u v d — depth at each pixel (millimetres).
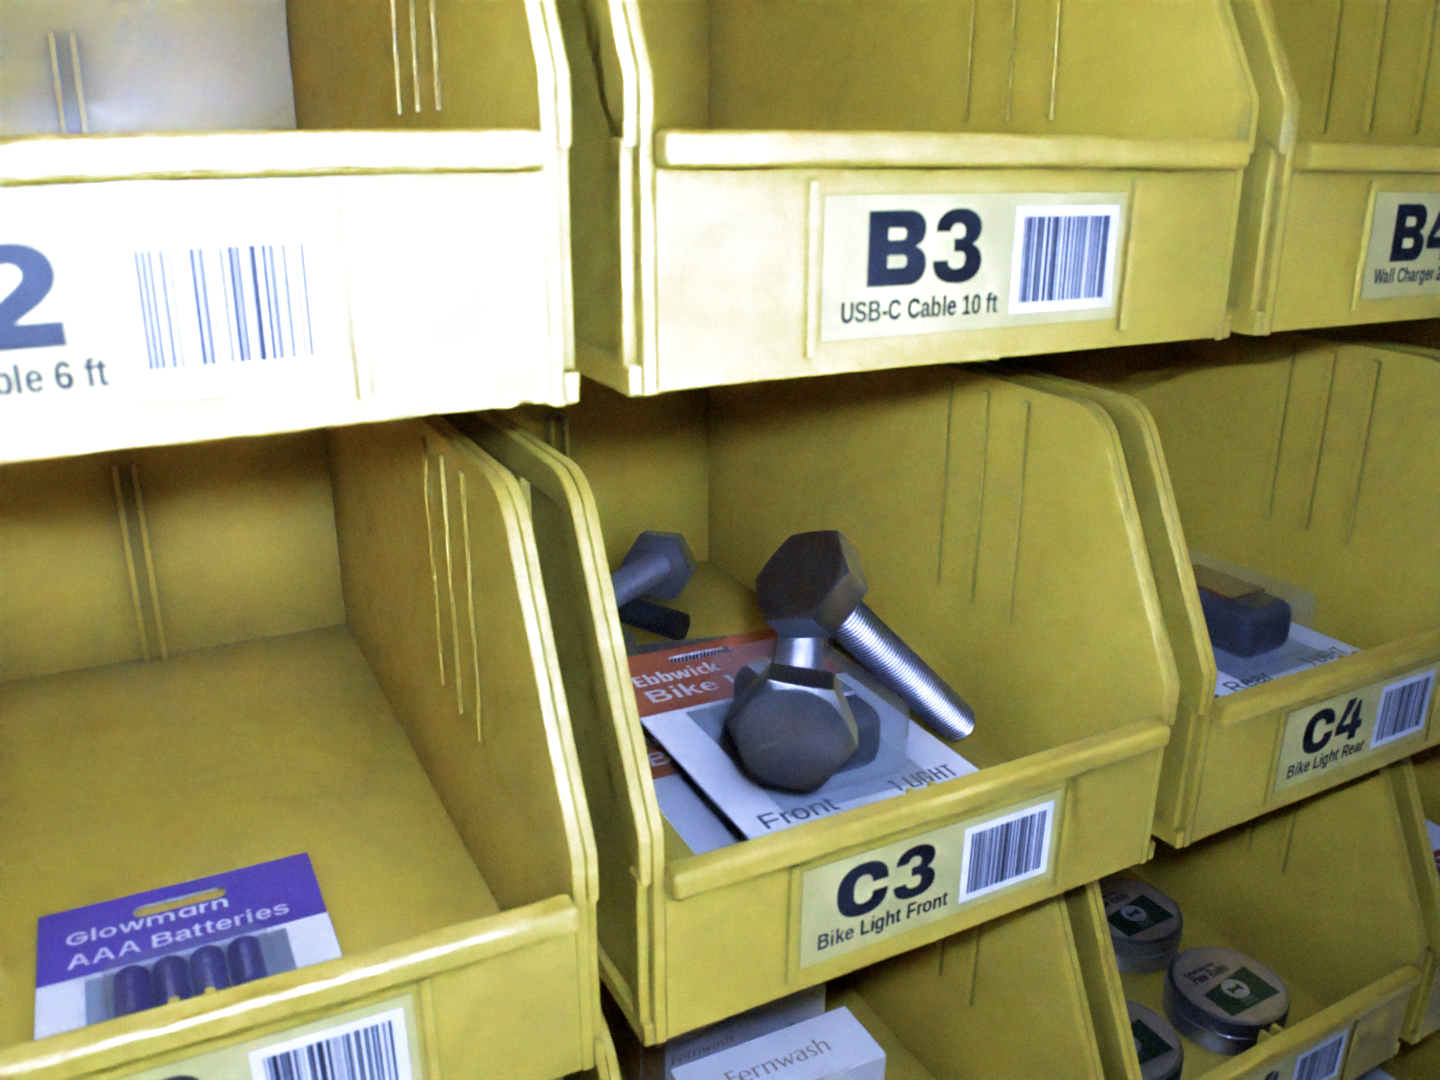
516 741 355
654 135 273
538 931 316
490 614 361
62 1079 265
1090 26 406
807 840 353
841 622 425
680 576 680
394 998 307
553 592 380
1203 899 719
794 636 435
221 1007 280
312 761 509
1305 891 649
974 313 330
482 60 289
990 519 497
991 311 333
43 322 224
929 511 535
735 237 289
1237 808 467
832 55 550
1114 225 345
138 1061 279
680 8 641
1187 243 362
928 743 459
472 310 264
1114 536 434
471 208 257
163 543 598
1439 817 807
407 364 261
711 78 659
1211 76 365
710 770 439
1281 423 620
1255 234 383
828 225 300
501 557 339
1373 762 508
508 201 261
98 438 236
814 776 385
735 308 295
